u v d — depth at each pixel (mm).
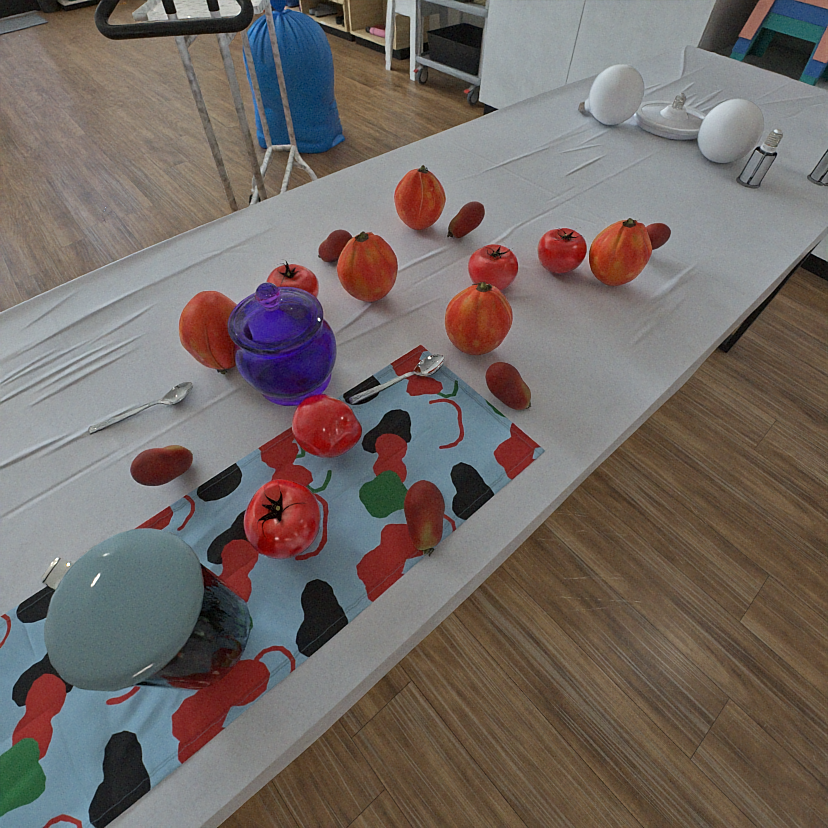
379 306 671
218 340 543
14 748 355
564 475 511
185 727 369
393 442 534
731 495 1321
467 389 581
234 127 2750
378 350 620
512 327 648
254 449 529
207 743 364
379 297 643
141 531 317
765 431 1455
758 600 1146
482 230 788
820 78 1735
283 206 831
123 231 2095
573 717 1001
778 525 1266
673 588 1167
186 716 374
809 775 925
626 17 1901
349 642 411
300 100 2315
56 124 2840
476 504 490
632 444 1424
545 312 667
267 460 520
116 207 2221
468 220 736
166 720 372
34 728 364
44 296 681
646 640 1094
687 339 638
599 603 1146
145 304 674
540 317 661
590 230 792
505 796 918
